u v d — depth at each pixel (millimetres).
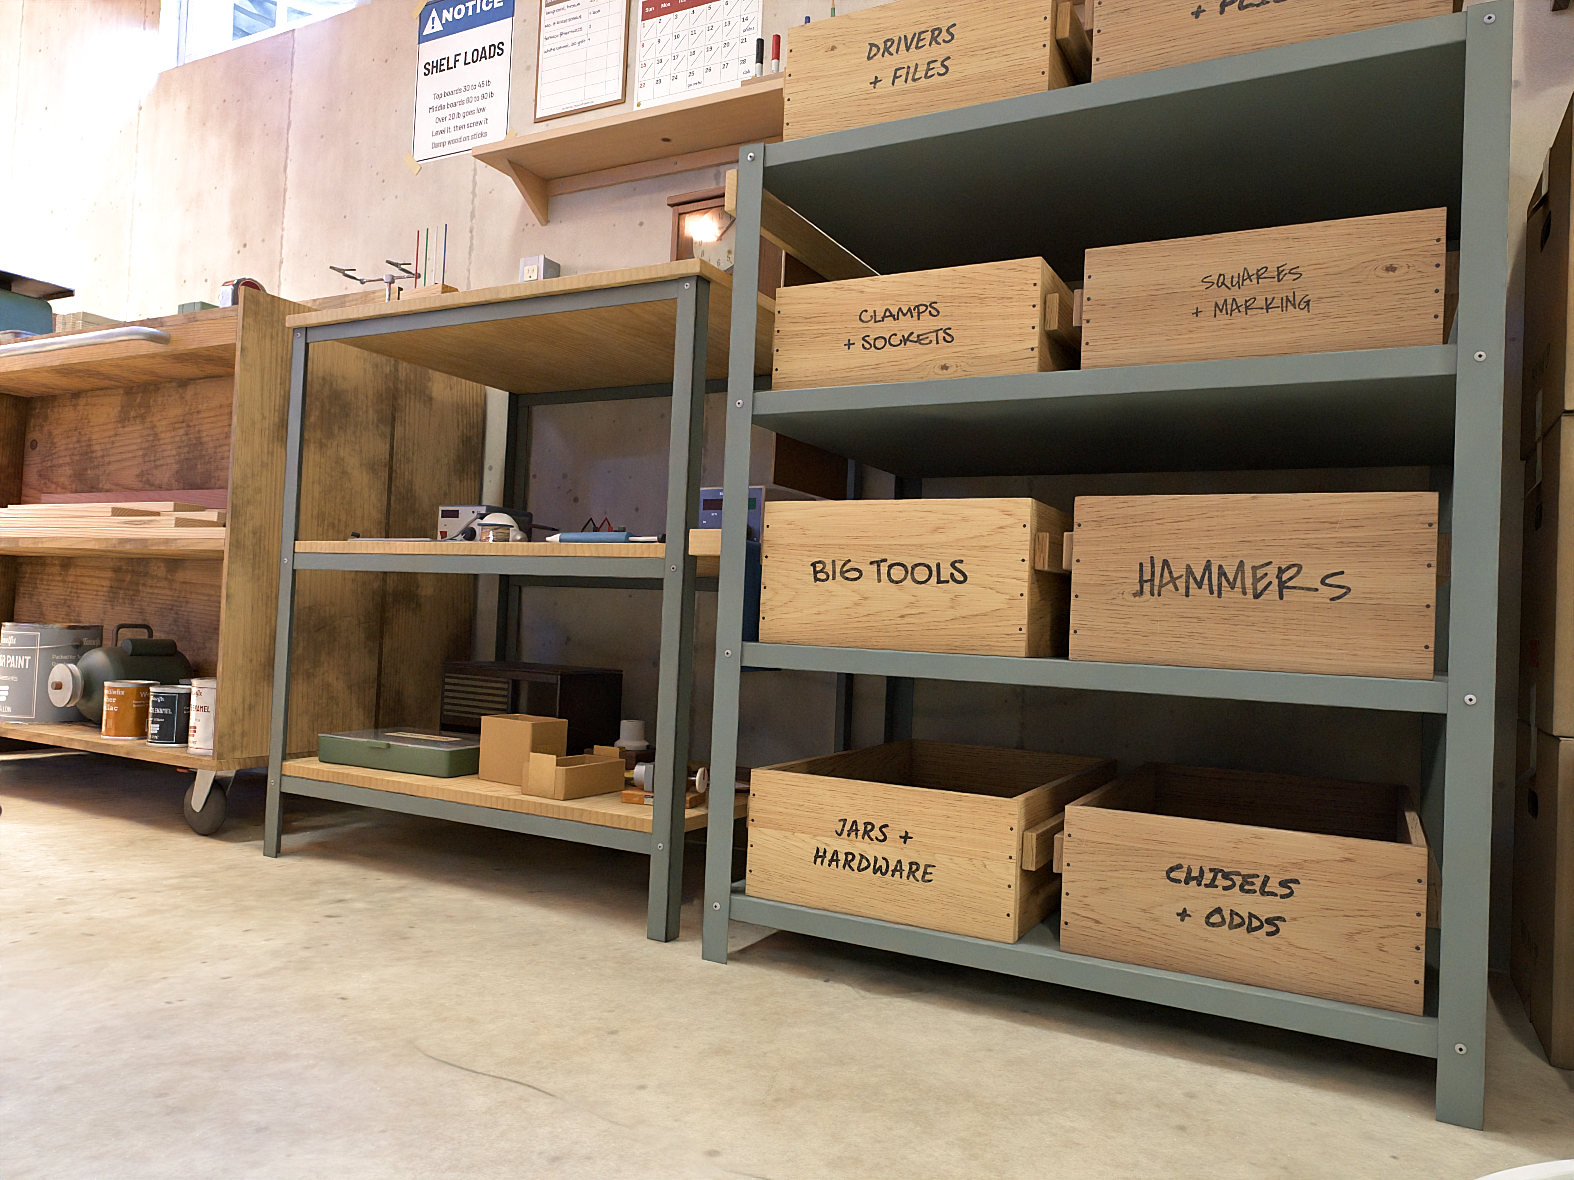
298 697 1879
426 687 2132
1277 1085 1011
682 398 1391
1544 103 1421
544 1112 891
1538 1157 890
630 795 1491
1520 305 1423
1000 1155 852
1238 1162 858
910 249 1584
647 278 1416
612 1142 845
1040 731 1695
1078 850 1125
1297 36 1059
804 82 1322
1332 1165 860
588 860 1804
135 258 2883
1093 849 1118
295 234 2582
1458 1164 871
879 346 1259
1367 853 1004
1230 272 1078
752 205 1322
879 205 1423
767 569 1311
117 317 2910
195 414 2317
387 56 2460
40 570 2569
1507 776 1407
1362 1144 899
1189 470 1589
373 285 2448
